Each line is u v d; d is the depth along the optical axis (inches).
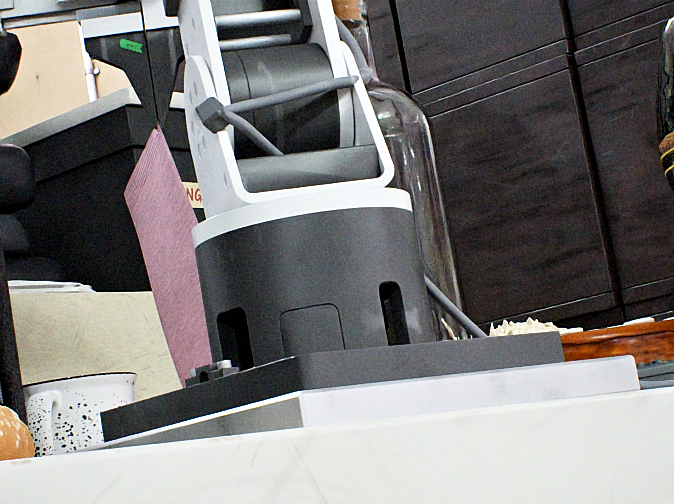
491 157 53.97
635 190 50.79
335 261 26.84
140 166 43.47
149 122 56.89
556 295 52.37
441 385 25.04
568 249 52.10
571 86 52.07
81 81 162.87
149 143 42.92
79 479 17.53
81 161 57.65
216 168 28.36
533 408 23.93
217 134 27.90
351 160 27.96
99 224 57.29
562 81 52.27
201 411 26.35
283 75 28.88
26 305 49.65
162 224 42.44
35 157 59.20
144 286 55.87
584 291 51.72
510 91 53.51
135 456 18.17
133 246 56.21
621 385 27.59
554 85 52.45
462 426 22.60
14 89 169.29
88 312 51.38
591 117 51.78
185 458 18.71
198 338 41.37
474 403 25.39
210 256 27.67
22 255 54.91
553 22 52.60
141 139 56.43
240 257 27.14
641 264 50.65
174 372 53.49
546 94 52.64
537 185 52.84
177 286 41.97
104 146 56.92
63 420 39.72
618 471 25.20
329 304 26.70
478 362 26.71
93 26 41.48
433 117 55.48
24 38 168.34
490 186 53.99
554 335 27.96
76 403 39.85
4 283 35.87
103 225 57.16
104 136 56.92
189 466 18.73
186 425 25.37
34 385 39.77
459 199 54.78
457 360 26.43
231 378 25.75
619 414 25.58
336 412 23.66
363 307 26.83
